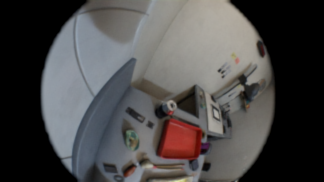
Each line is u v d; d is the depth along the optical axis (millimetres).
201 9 220
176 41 571
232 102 895
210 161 908
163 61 786
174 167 223
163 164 220
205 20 302
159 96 1316
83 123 80
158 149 243
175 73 871
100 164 119
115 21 54
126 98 311
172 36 540
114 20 51
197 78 828
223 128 732
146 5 66
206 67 677
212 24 301
